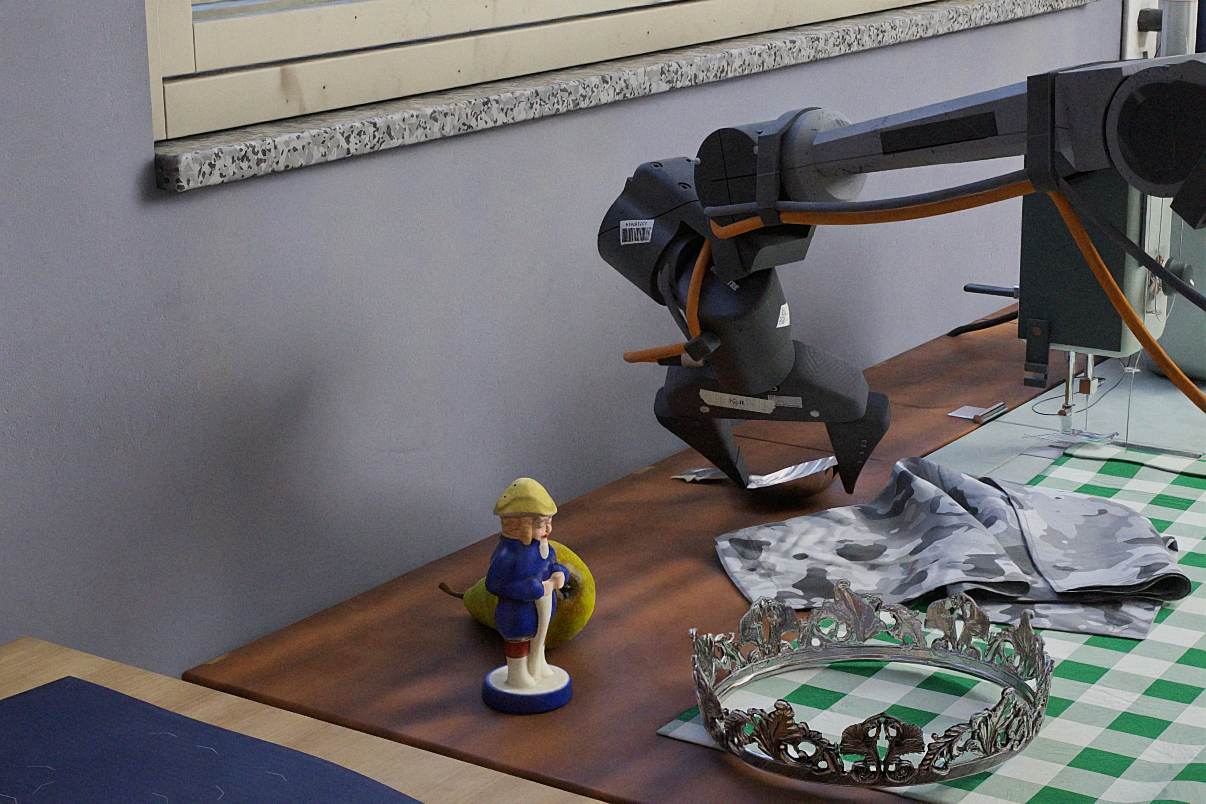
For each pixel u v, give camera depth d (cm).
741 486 143.8
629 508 141.5
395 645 119.3
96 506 115.1
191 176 115.3
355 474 131.9
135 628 118.7
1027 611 109.8
